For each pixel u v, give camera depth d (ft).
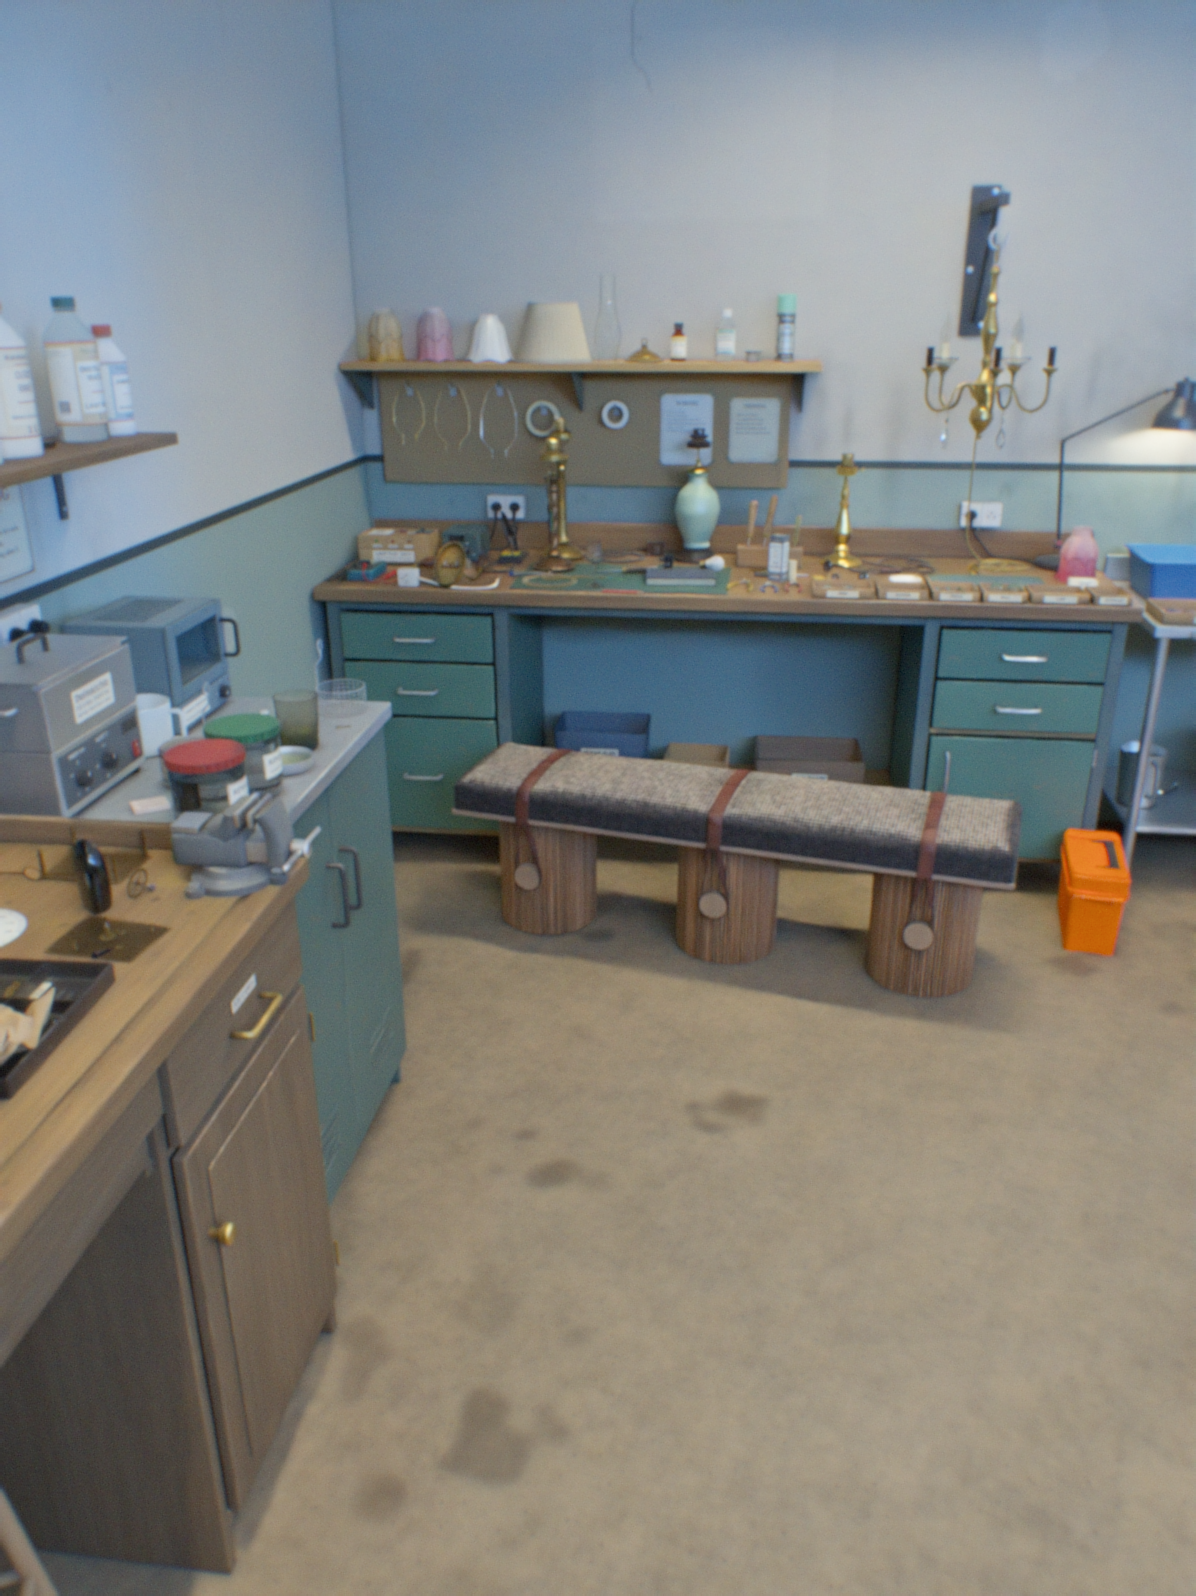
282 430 11.023
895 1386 6.687
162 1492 5.552
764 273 12.158
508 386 12.786
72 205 7.583
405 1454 6.304
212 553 9.725
